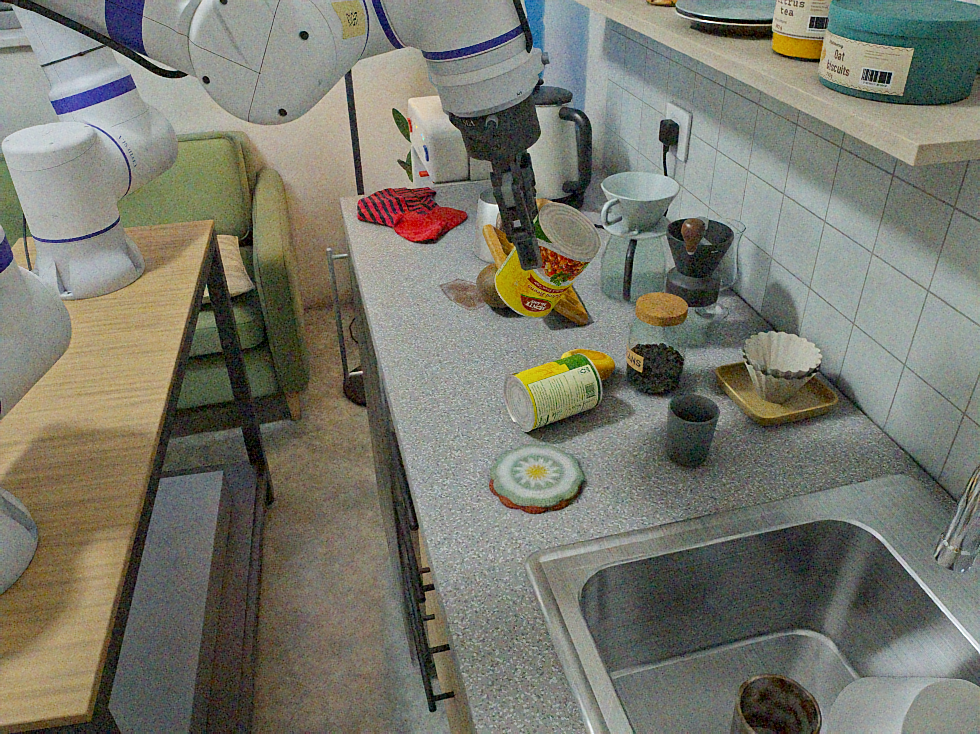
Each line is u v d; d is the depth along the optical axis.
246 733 1.475
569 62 1.912
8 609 0.862
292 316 2.245
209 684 1.538
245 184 2.518
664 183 1.240
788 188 1.109
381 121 2.789
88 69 1.443
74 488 1.027
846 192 0.990
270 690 1.706
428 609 1.520
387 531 1.859
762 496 0.897
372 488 2.240
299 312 2.290
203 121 2.639
